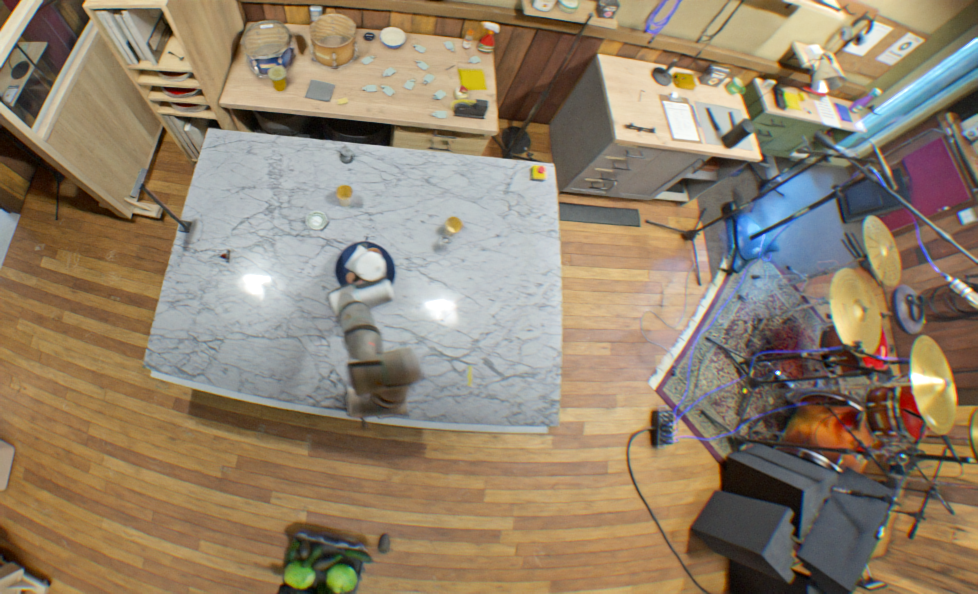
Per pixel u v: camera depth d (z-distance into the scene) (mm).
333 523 1929
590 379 2169
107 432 2229
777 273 2239
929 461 1165
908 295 1435
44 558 1790
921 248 1668
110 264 2778
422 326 1797
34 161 3166
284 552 1855
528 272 1863
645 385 2088
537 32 2280
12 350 2492
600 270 2488
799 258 2258
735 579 1295
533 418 1546
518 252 1914
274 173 2218
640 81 2170
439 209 2055
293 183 2183
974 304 727
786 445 1363
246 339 1827
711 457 1769
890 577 867
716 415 1885
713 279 2327
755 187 2595
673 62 2035
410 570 1752
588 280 2468
